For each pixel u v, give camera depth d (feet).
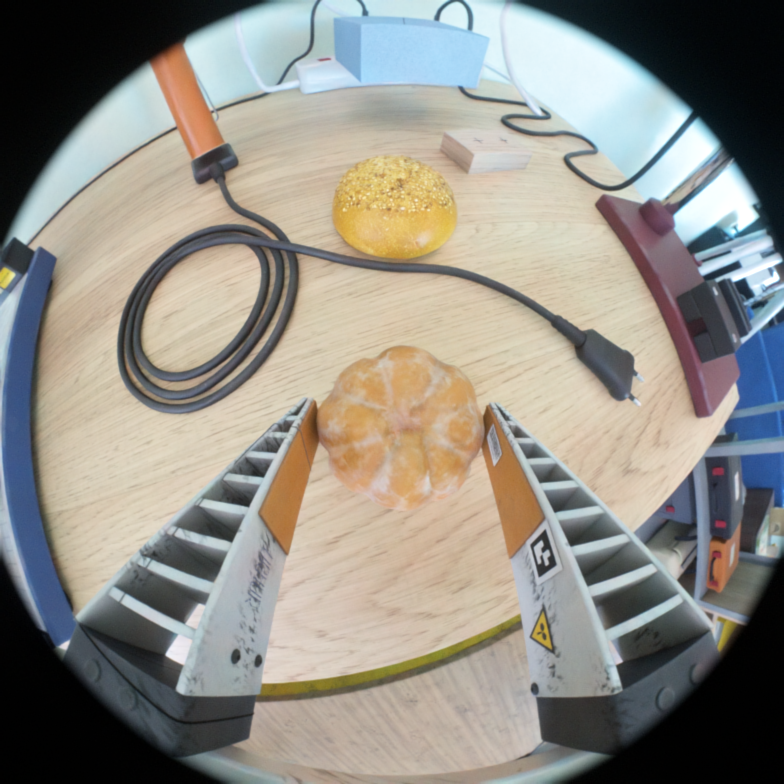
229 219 0.441
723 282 0.366
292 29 0.365
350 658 0.318
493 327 0.429
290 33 0.383
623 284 0.487
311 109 0.550
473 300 0.436
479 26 0.427
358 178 0.344
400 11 0.359
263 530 0.173
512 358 0.422
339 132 0.518
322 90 0.580
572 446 0.404
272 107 0.554
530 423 0.405
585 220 0.518
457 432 0.260
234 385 0.369
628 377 0.390
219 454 0.364
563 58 0.524
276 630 0.318
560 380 0.423
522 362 0.422
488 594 0.352
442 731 0.699
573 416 0.413
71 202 0.457
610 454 0.407
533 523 0.176
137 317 0.374
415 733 0.692
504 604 0.350
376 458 0.251
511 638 0.828
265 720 0.651
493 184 0.506
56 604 0.191
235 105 0.566
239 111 0.551
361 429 0.253
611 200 0.481
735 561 1.382
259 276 0.419
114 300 0.393
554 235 0.490
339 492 0.368
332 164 0.485
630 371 0.394
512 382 0.415
